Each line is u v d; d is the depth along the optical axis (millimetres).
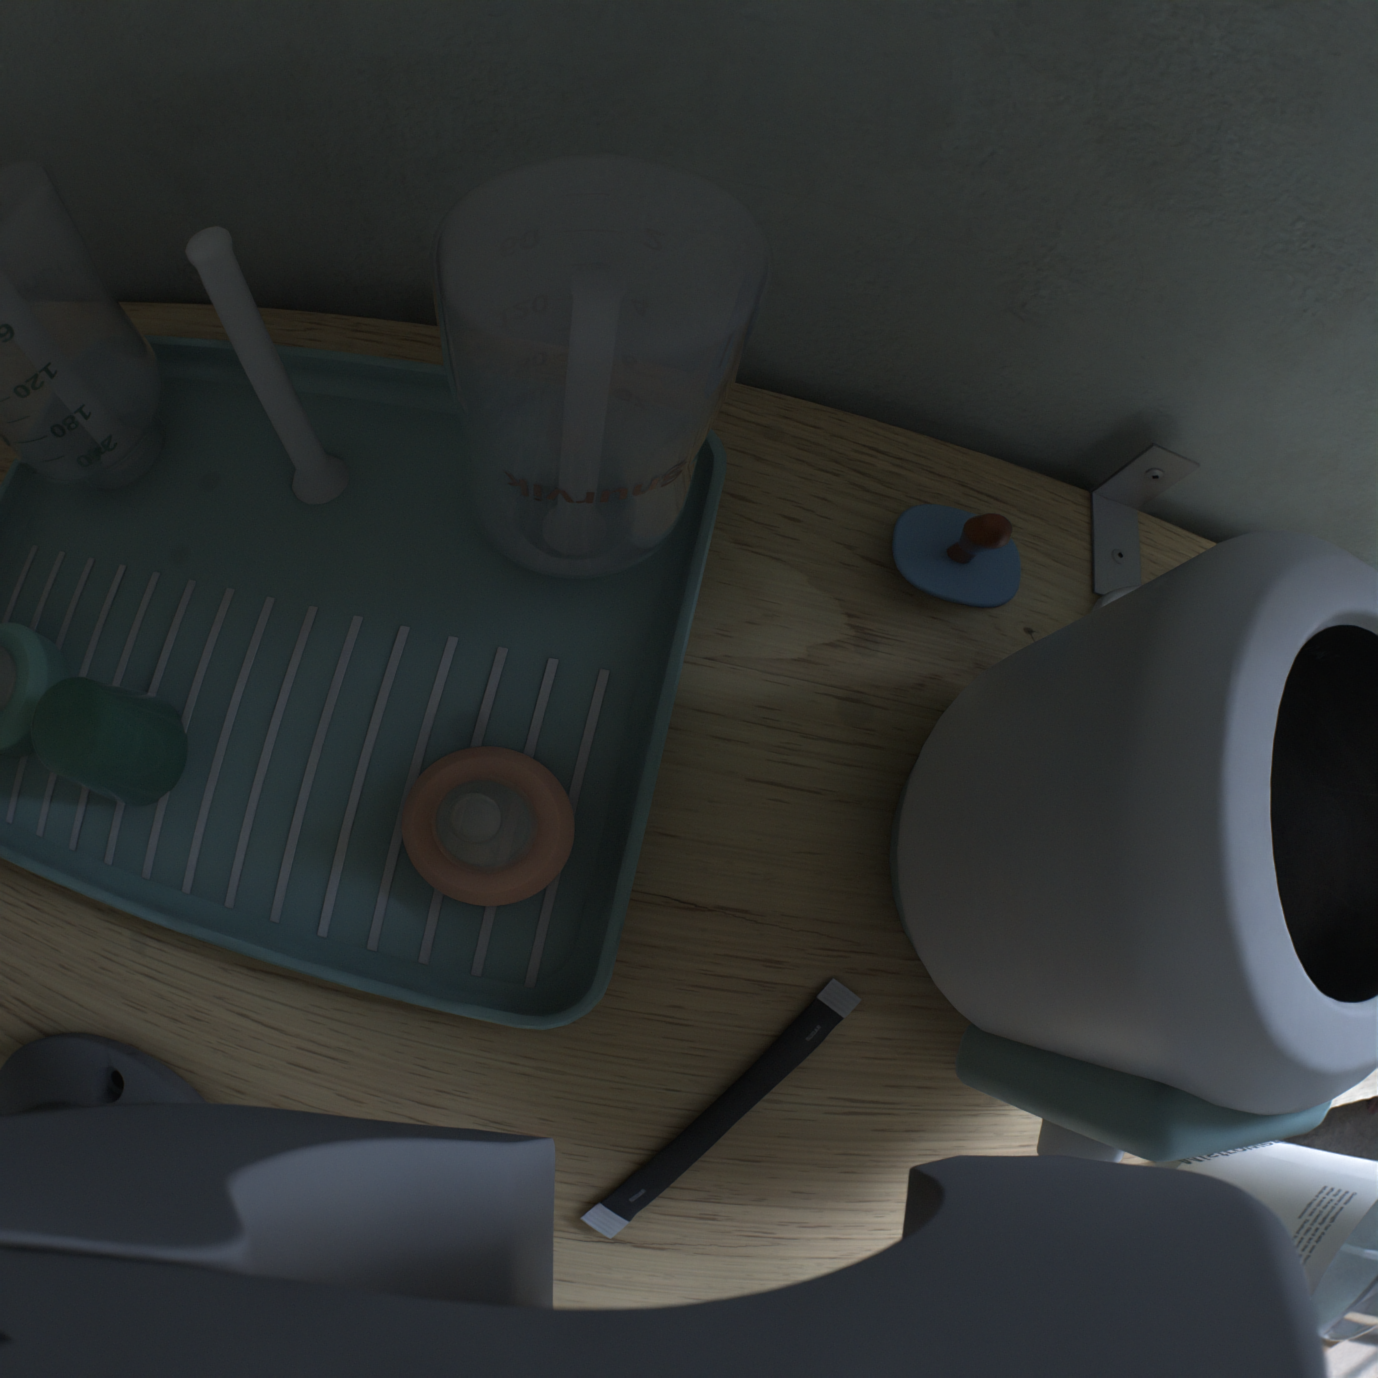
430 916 211
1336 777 165
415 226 233
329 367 241
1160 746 117
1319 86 93
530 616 238
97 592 219
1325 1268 108
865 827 242
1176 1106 116
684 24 143
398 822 216
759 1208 205
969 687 218
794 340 270
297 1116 61
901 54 140
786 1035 217
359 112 179
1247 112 115
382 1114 198
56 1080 161
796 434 275
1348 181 117
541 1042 212
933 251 210
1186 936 107
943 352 256
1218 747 110
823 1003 221
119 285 266
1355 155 107
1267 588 121
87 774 204
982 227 194
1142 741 119
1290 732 177
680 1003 220
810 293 243
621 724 233
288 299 279
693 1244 199
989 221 191
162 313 256
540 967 212
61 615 215
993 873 159
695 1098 213
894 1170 213
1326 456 234
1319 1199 136
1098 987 125
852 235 212
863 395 293
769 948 228
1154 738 118
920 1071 223
